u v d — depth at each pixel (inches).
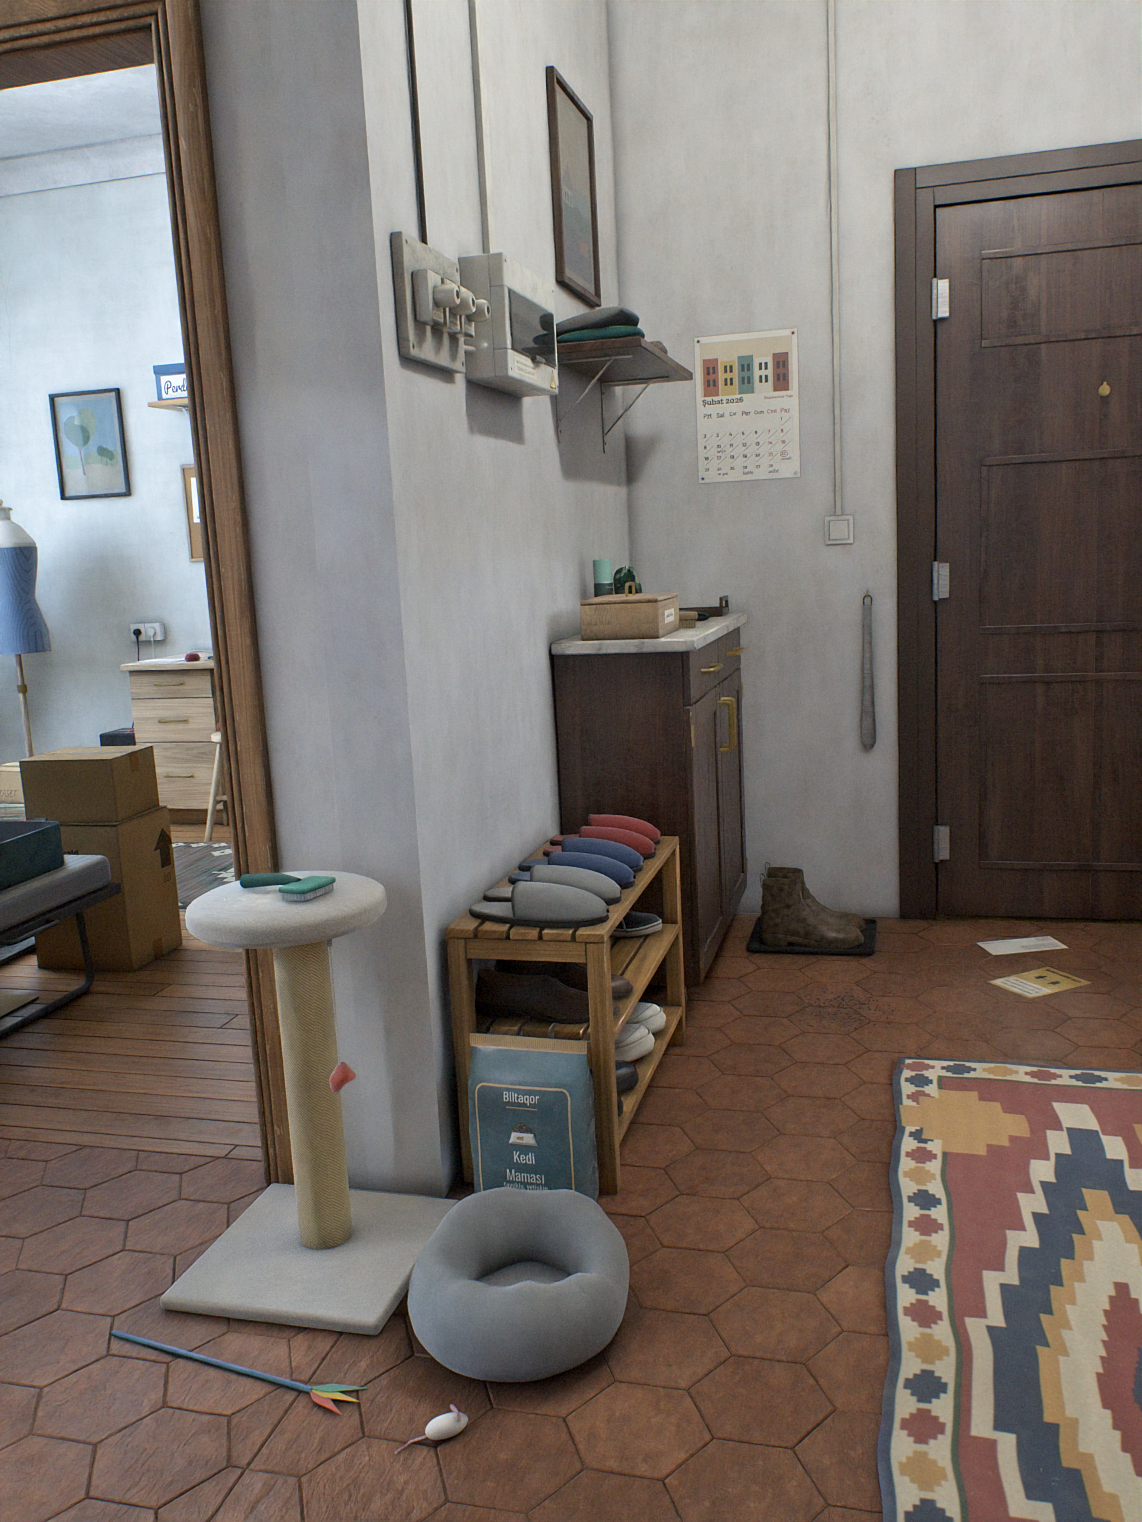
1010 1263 80.30
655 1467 64.58
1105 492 139.47
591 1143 87.68
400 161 85.72
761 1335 74.76
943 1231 84.13
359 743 88.01
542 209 118.43
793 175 141.97
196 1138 104.26
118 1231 90.27
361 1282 80.67
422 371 89.36
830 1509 61.22
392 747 87.42
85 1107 111.37
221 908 78.36
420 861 88.55
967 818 149.45
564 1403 69.73
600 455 139.77
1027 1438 64.91
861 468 145.54
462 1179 95.19
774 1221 87.12
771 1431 66.71
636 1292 79.71
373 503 84.67
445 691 93.41
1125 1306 75.33
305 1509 62.97
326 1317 77.27
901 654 147.38
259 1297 79.61
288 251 83.15
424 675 89.44
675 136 144.50
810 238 142.65
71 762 145.39
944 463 143.27
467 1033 92.42
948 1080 107.08
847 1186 91.24
